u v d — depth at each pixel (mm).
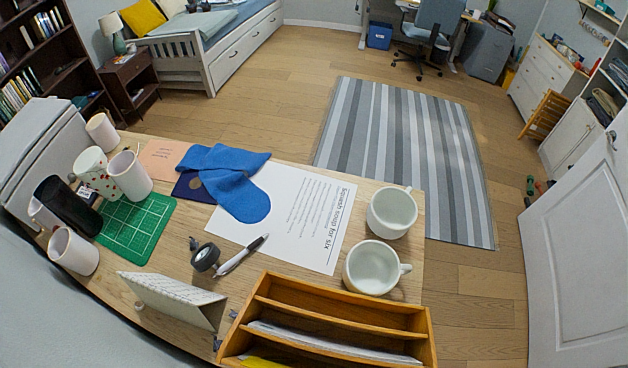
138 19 1651
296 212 508
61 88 1272
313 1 2833
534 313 926
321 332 367
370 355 265
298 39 2834
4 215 429
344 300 383
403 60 2372
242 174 531
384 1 2588
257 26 2444
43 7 826
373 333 337
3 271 156
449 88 2269
